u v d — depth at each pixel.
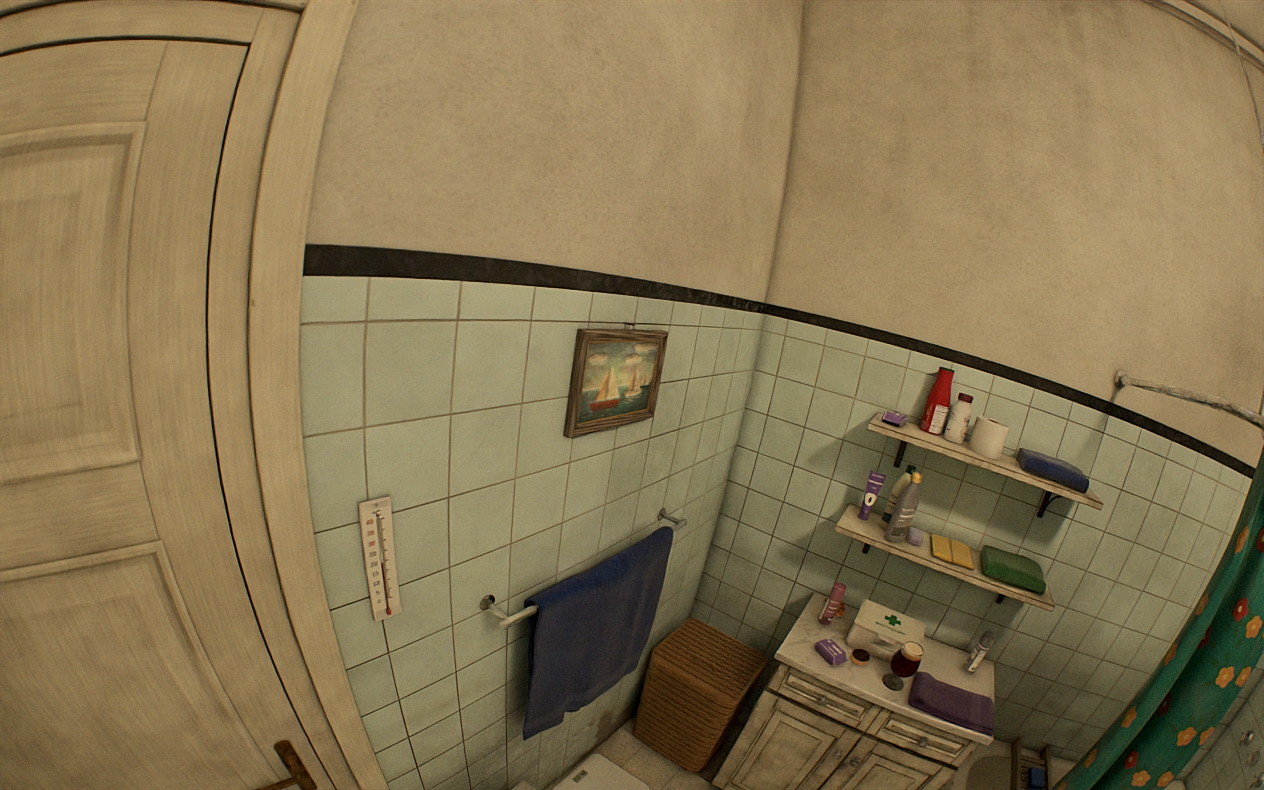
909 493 1.199
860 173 1.340
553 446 0.926
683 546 1.636
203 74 0.271
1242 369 0.491
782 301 1.590
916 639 1.185
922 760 0.964
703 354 1.325
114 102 0.193
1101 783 0.376
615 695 1.605
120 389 0.303
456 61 0.518
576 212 0.801
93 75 0.150
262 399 0.452
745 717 1.838
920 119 1.166
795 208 1.507
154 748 0.313
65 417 0.245
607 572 1.055
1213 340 0.585
